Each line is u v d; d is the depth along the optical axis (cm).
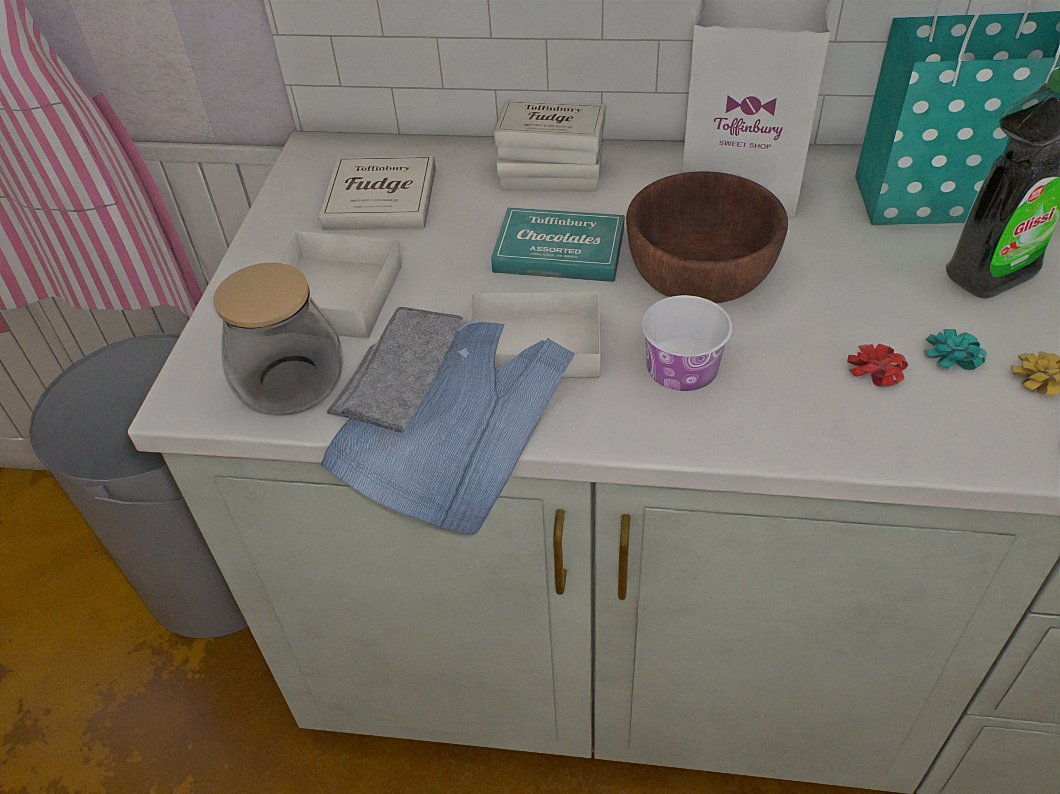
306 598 129.4
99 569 201.3
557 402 104.4
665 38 128.1
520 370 102.7
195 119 147.8
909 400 102.1
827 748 141.7
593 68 132.5
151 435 104.5
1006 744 133.6
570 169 129.0
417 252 124.0
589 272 117.6
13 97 140.4
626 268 119.7
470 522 101.0
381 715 153.5
